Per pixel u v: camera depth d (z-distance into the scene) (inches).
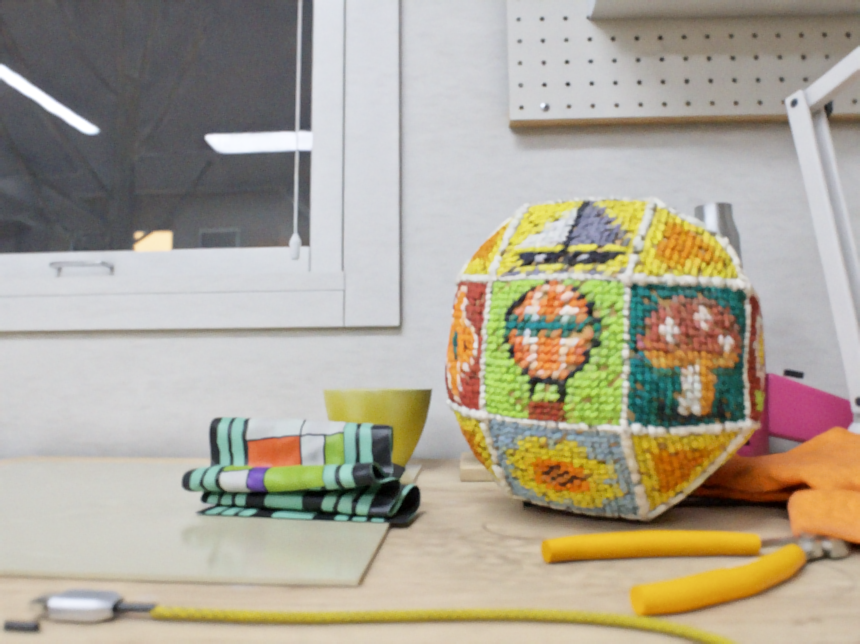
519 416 13.16
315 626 8.46
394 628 8.39
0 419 28.44
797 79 26.69
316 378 27.72
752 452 21.96
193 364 28.11
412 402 22.13
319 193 35.32
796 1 25.88
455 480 20.88
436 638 8.05
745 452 21.93
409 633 8.22
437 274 27.81
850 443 16.15
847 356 18.34
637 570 10.81
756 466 15.00
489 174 28.08
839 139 27.26
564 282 12.89
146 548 11.93
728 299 12.80
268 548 11.98
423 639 8.02
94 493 17.78
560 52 27.45
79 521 14.19
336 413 22.24
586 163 27.85
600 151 27.87
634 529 13.78
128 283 28.31
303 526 13.81
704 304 12.58
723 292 12.82
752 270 26.98
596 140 27.92
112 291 28.32
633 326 12.24
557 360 12.71
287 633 8.22
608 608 9.03
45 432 28.25
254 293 27.90
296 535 13.00
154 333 28.36
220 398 27.90
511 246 14.35
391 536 13.42
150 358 28.26
